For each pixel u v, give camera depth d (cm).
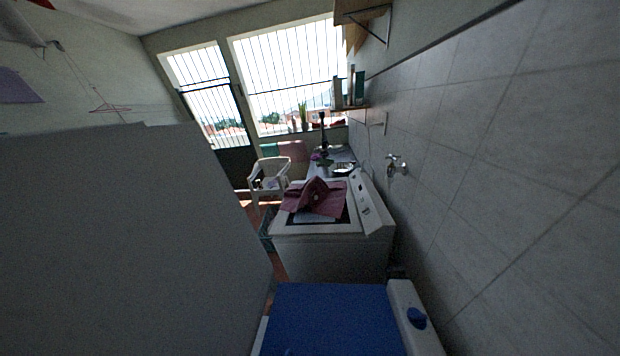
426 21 40.9
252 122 226.1
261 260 52.1
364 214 69.9
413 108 50.2
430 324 38.0
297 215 79.7
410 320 38.6
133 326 19.2
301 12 158.5
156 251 22.2
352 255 70.5
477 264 31.4
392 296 45.7
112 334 17.5
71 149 15.6
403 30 52.6
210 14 161.7
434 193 43.0
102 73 149.5
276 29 174.0
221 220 35.2
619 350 15.9
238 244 40.5
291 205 87.6
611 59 15.1
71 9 129.0
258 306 48.5
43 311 13.5
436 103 39.5
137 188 20.7
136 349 19.4
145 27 166.2
